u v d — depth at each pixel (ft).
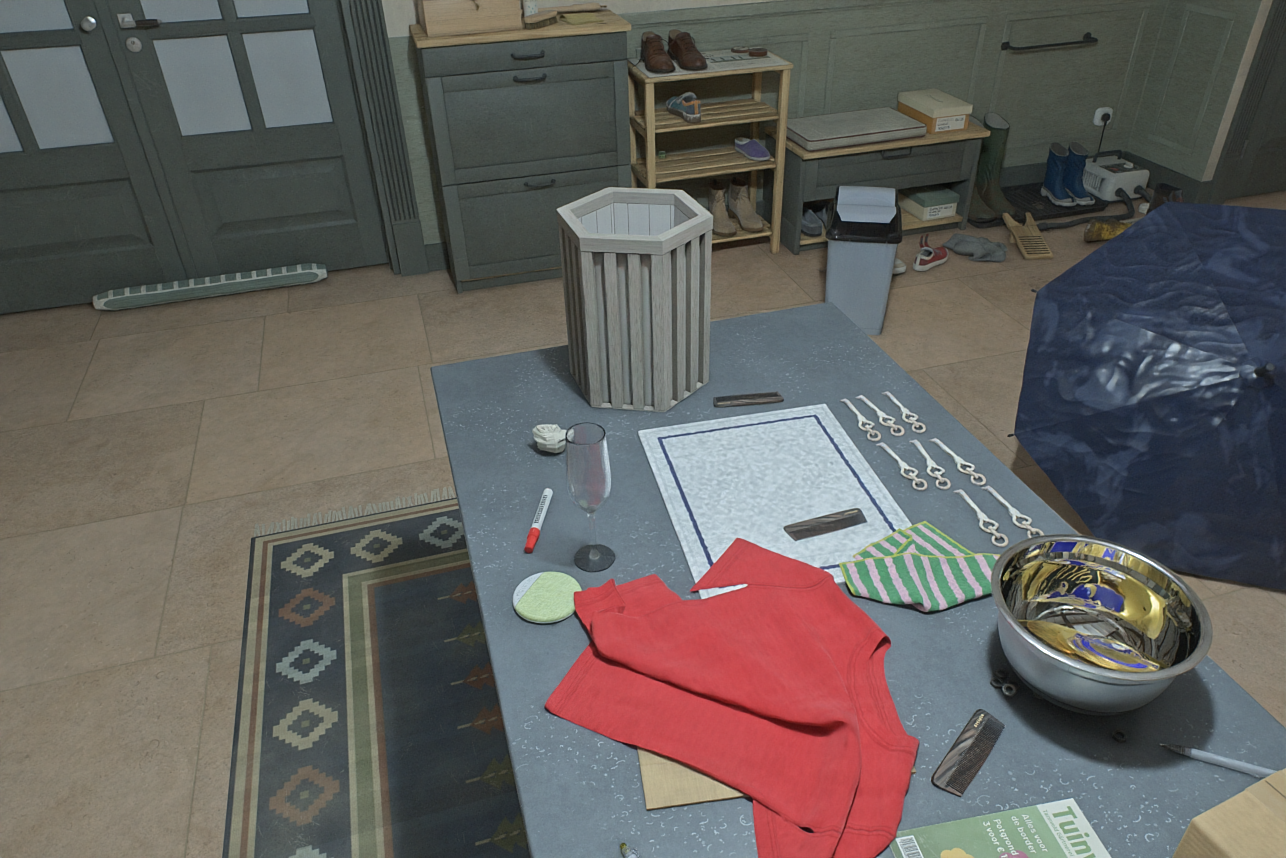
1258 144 14.251
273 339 11.541
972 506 4.512
